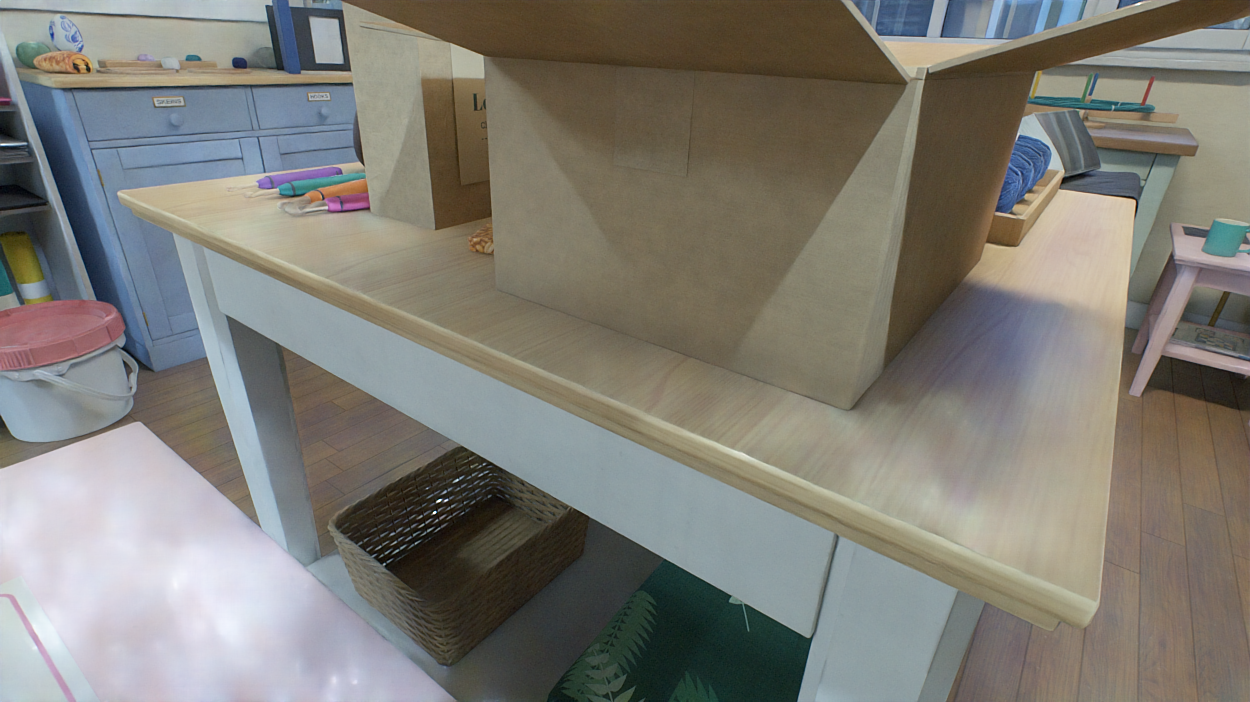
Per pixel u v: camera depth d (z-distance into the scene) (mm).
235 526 464
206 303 733
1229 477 1649
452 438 515
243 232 579
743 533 359
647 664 729
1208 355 1955
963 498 271
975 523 257
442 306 440
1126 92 2348
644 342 400
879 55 231
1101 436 321
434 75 562
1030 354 408
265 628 386
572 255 414
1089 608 224
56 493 488
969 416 334
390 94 589
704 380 358
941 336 428
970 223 478
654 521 401
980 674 1090
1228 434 1845
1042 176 889
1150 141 1855
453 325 412
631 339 403
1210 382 2148
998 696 1053
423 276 493
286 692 349
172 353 1938
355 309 482
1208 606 1249
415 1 290
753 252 335
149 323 1865
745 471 297
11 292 1767
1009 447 308
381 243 566
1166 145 1837
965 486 279
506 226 443
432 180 592
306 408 1768
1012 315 469
